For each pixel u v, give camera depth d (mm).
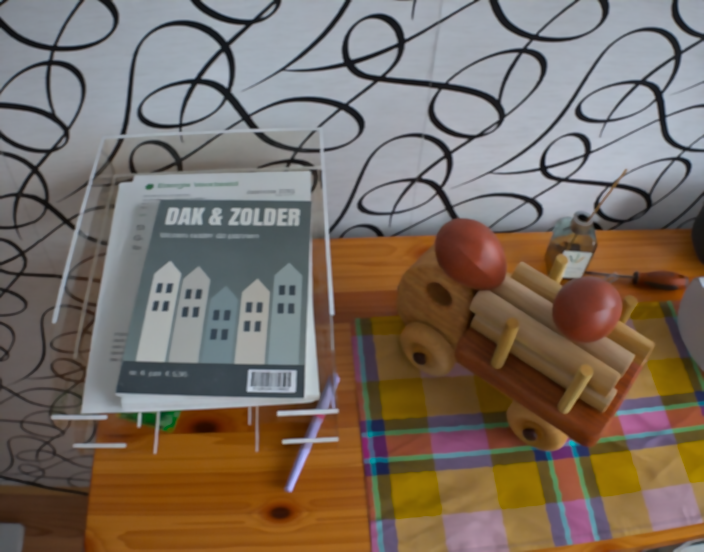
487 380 639
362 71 715
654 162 859
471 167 842
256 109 742
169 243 659
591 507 648
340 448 684
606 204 917
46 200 814
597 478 670
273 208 697
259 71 702
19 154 750
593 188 890
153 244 657
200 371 566
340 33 675
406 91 741
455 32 686
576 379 557
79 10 618
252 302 617
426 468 672
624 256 880
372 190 858
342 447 684
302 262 651
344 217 893
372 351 763
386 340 774
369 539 621
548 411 603
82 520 1515
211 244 661
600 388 568
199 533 614
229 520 625
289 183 746
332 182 841
